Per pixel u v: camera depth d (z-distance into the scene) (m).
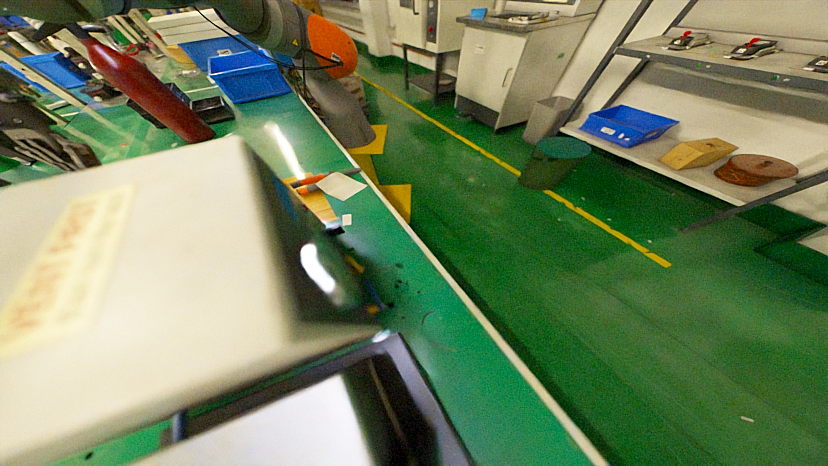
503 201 1.479
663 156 1.173
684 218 1.289
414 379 0.255
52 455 0.122
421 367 0.277
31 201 0.159
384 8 2.950
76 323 0.097
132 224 0.135
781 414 0.756
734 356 0.865
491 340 0.291
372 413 0.183
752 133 1.088
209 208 0.140
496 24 1.333
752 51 0.860
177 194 0.151
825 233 0.959
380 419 0.190
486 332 0.297
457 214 1.436
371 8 2.903
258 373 0.147
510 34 1.362
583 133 1.419
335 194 0.497
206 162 0.175
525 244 1.256
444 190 1.590
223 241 0.121
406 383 0.253
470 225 1.371
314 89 0.769
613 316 0.987
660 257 1.148
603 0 1.271
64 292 0.107
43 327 0.097
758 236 1.183
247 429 0.149
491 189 1.561
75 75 1.198
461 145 1.941
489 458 0.224
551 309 1.025
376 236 0.414
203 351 0.086
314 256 0.146
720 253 1.138
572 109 1.370
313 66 0.667
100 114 0.936
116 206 0.147
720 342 0.897
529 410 0.245
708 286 1.039
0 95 0.274
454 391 0.260
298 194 0.479
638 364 0.871
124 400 0.078
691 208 1.331
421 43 1.973
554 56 1.473
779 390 0.794
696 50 0.955
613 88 1.441
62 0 0.292
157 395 0.080
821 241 0.953
